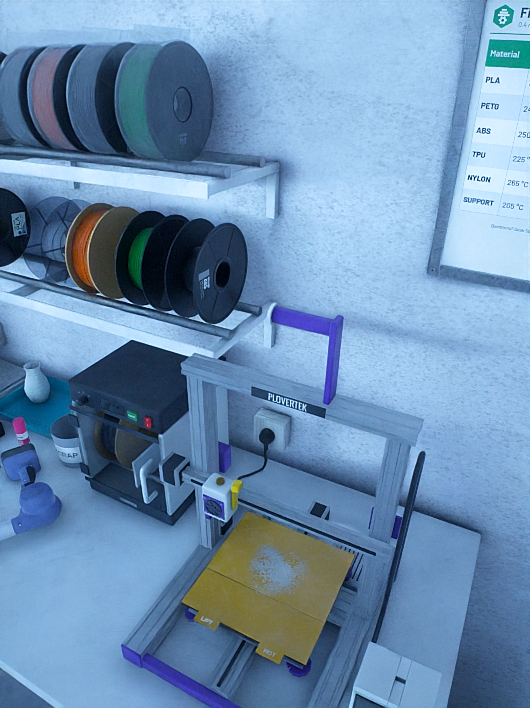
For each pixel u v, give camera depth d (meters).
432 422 1.072
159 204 1.152
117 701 0.798
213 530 0.995
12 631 0.894
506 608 1.202
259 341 1.192
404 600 0.971
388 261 0.963
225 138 1.005
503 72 0.740
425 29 0.766
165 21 0.952
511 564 1.138
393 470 0.707
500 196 0.818
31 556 1.039
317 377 1.160
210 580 0.894
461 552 1.071
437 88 0.796
